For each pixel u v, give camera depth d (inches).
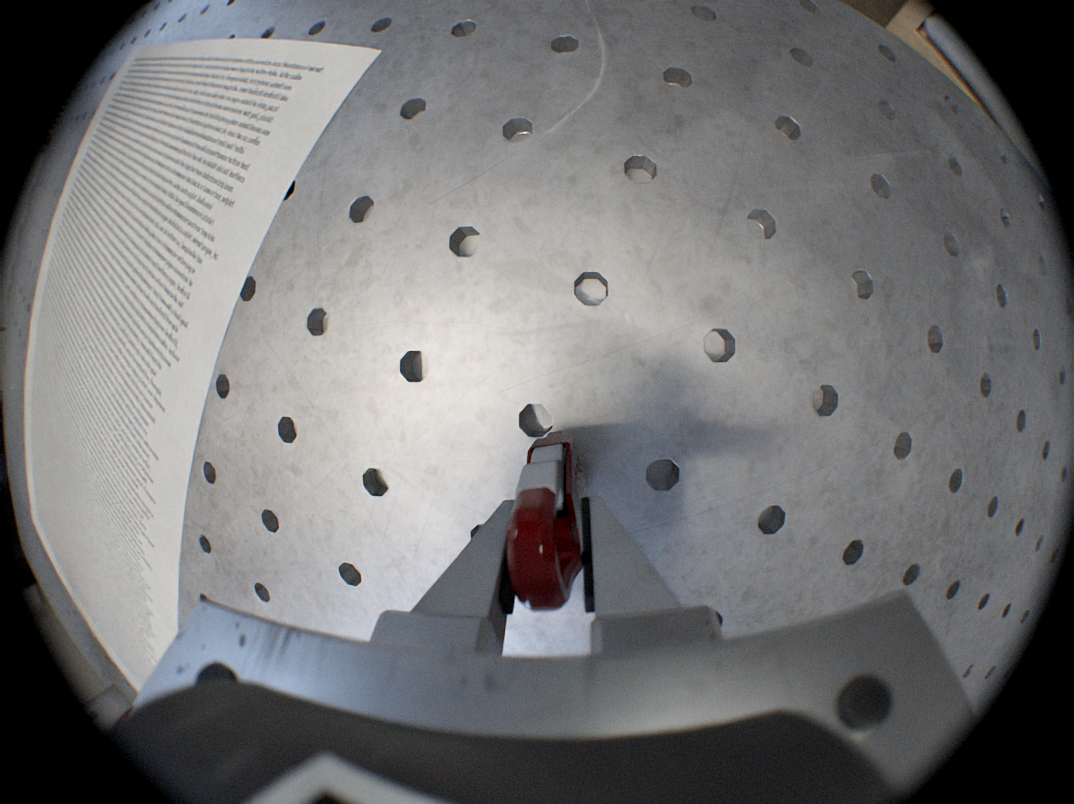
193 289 6.48
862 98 4.54
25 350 8.94
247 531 6.68
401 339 5.92
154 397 6.89
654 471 6.04
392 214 5.80
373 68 5.67
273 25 5.90
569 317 5.58
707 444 5.45
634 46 5.08
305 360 6.17
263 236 6.15
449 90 5.53
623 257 5.42
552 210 5.49
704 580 5.59
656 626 2.13
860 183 4.77
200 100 6.28
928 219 4.58
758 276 5.18
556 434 5.29
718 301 5.29
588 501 3.70
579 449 5.69
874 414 5.04
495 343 5.74
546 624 5.96
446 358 5.84
